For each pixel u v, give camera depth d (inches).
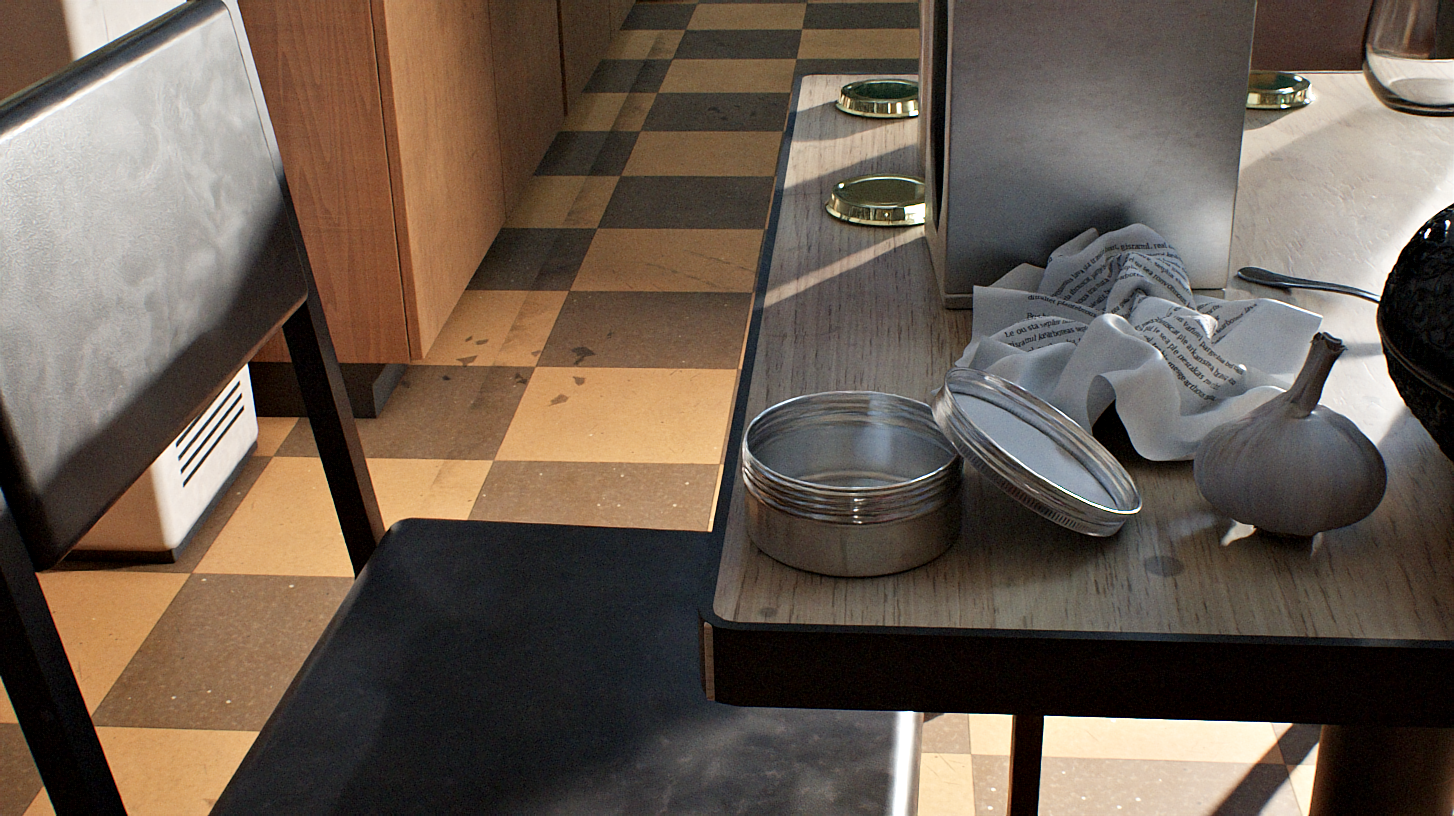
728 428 93.92
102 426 34.32
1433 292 23.54
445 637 42.40
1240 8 29.06
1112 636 21.70
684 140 142.56
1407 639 21.47
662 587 44.26
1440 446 24.80
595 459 90.99
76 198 34.17
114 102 35.91
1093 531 23.16
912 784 37.26
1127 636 21.69
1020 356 26.92
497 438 93.53
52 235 33.23
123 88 36.32
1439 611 22.06
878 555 22.97
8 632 31.88
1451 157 38.82
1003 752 67.51
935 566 23.37
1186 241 30.84
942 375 28.94
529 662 41.32
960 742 68.16
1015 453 24.08
